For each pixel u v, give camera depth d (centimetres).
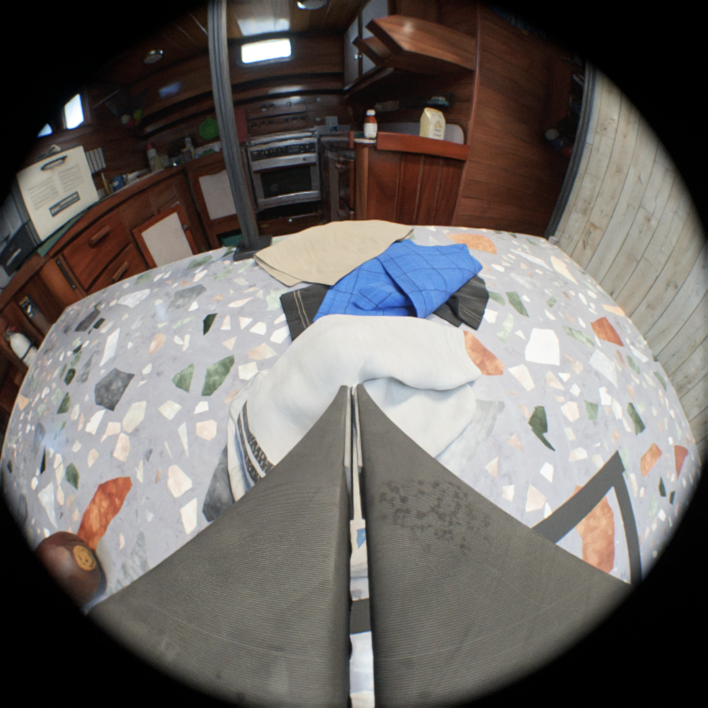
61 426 13.8
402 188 77.9
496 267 31.5
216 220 150.5
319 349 12.8
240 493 12.1
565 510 10.6
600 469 11.7
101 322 25.5
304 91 115.8
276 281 28.4
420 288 22.0
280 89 106.3
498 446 15.0
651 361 18.7
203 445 15.4
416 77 61.1
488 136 59.8
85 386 17.8
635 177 13.1
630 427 13.3
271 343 21.9
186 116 99.1
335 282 25.1
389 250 29.9
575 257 37.3
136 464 13.5
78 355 21.0
